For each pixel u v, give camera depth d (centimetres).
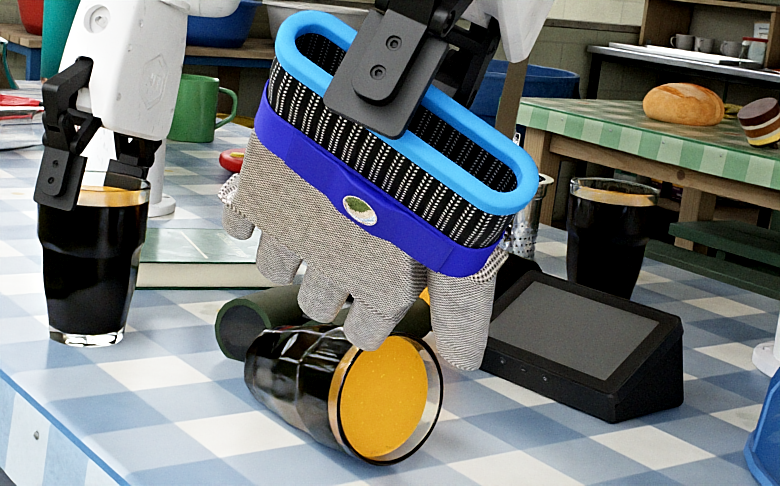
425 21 44.4
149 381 85.9
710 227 342.1
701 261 296.4
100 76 86.1
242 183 56.9
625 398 87.0
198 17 384.4
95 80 86.2
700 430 87.9
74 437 76.1
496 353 93.6
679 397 91.7
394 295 56.4
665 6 565.0
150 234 117.4
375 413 75.0
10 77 229.2
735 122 317.8
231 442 76.8
